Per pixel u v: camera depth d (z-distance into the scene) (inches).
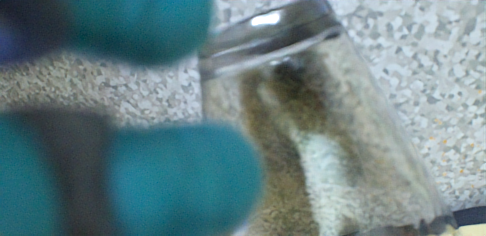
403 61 4.52
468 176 5.51
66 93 6.53
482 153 5.14
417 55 4.42
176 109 6.11
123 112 6.49
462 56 4.24
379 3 4.12
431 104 4.83
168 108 6.14
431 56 4.37
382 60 4.59
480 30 3.98
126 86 6.03
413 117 5.05
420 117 5.02
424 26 4.14
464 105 4.69
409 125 5.16
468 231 5.31
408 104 4.93
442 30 4.11
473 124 4.85
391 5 4.09
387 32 4.33
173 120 6.31
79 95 6.48
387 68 4.65
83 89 6.34
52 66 6.15
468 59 4.25
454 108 4.76
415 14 4.08
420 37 4.25
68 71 6.13
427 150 5.37
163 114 6.27
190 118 6.17
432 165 5.55
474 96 4.56
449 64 4.37
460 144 5.13
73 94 6.50
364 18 4.29
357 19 4.32
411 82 4.69
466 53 4.20
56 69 6.18
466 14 3.90
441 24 4.06
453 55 4.27
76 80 6.23
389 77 4.73
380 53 4.54
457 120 4.88
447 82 4.54
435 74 4.52
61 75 6.25
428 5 3.96
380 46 4.47
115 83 6.05
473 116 4.76
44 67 6.22
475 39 4.06
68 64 6.02
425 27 4.15
